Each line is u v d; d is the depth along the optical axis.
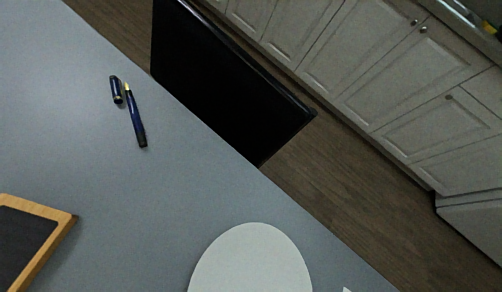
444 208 1.499
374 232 1.281
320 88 1.544
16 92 0.274
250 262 0.278
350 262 0.335
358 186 1.421
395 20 1.052
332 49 1.318
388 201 1.459
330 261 0.323
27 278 0.190
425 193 1.659
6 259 0.189
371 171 1.546
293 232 0.323
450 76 1.071
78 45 0.342
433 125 1.263
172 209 0.276
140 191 0.272
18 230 0.201
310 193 1.245
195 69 0.427
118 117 0.309
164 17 0.398
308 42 1.376
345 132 1.657
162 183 0.287
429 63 1.083
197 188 0.301
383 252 1.234
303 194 1.223
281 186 1.193
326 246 0.333
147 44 1.336
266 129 0.404
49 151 0.256
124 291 0.221
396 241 1.311
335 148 1.521
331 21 1.219
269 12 1.398
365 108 1.443
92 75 0.326
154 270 0.238
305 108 0.344
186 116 0.353
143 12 1.465
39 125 0.266
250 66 0.350
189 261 0.255
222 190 0.314
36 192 0.233
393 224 1.372
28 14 0.336
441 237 1.482
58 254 0.216
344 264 0.329
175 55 0.439
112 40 1.249
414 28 1.029
